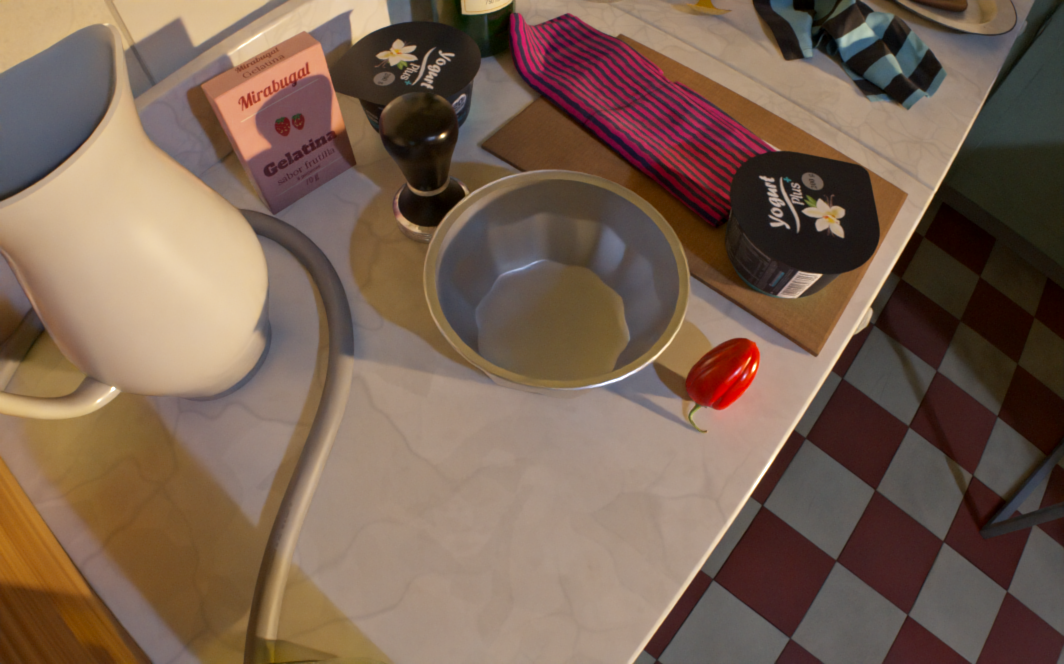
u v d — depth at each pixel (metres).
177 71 0.377
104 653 0.264
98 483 0.337
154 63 0.372
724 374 0.356
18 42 0.285
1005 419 1.361
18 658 0.202
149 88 0.381
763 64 0.530
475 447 0.363
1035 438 1.345
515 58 0.484
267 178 0.395
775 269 0.370
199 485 0.342
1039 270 1.570
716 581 1.174
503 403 0.375
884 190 0.467
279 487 0.345
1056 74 1.125
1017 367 1.426
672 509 0.354
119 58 0.210
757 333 0.407
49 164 0.249
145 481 0.340
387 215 0.430
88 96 0.234
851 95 0.523
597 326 0.400
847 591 1.176
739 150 0.466
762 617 1.153
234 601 0.317
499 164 0.455
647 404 0.381
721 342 0.403
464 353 0.310
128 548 0.323
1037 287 1.544
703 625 1.137
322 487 0.347
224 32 0.401
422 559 0.334
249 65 0.335
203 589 0.318
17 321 0.370
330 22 0.442
